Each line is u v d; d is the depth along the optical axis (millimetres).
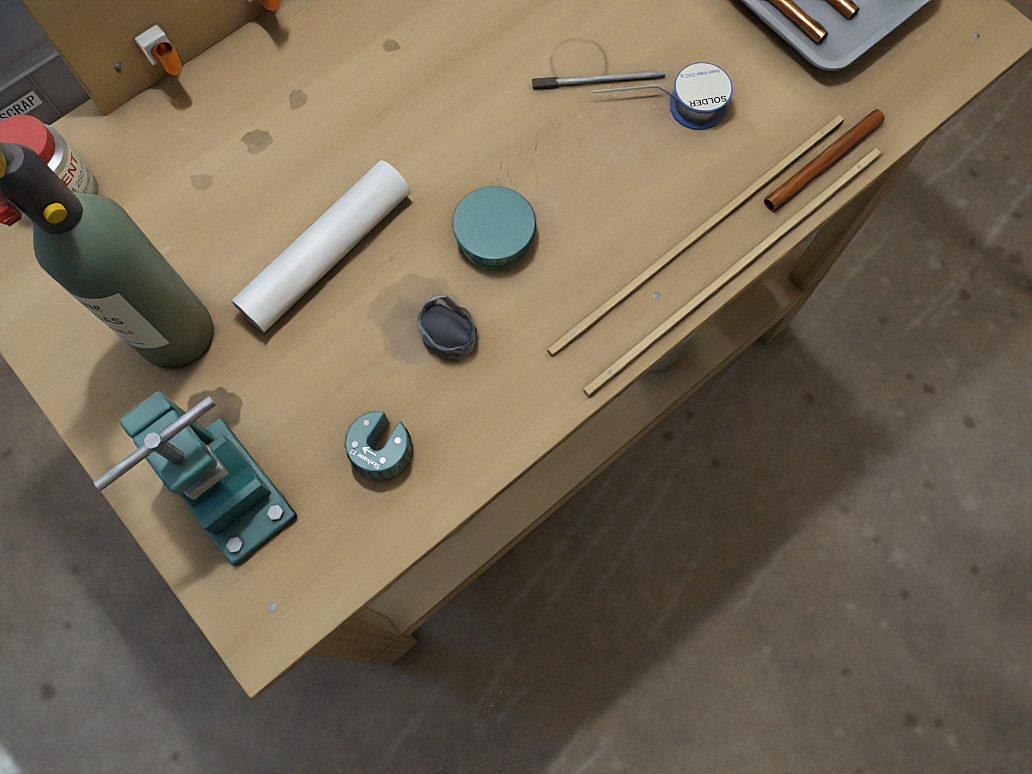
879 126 958
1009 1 2048
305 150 949
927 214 1888
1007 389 1775
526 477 1459
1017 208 1893
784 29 958
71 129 956
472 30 994
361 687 1609
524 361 879
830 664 1621
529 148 950
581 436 1479
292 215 926
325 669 1618
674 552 1680
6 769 1568
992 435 1747
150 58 922
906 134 955
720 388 1775
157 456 713
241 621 806
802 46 952
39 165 602
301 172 941
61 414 863
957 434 1747
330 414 863
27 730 1587
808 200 932
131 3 876
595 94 969
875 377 1782
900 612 1648
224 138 953
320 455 852
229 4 959
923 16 999
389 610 1397
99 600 1654
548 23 996
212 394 869
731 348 1525
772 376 1782
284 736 1585
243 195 933
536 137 954
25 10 1911
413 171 942
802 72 978
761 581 1664
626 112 963
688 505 1706
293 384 872
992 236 1873
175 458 699
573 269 908
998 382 1779
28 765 1570
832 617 1645
